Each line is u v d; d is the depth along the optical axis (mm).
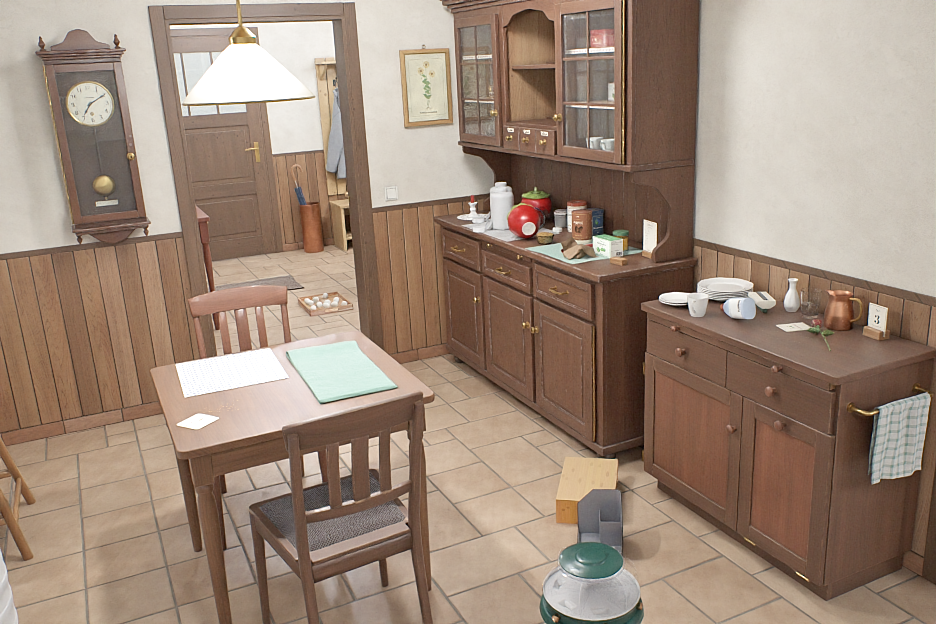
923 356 2606
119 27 4010
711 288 3278
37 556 3232
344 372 2876
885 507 2728
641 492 3478
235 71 2443
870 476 2653
